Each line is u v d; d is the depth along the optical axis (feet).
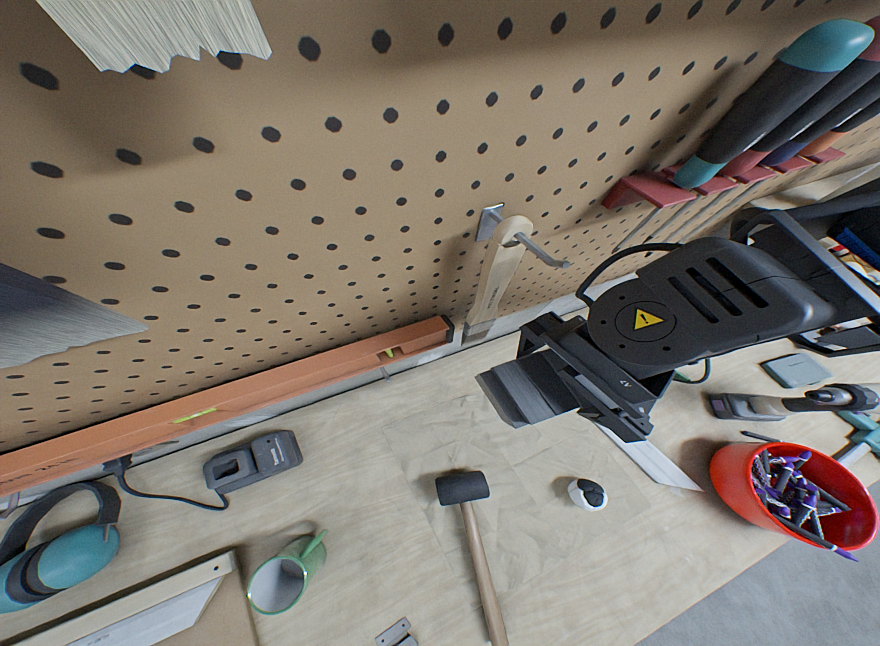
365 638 1.462
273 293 0.668
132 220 0.403
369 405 2.061
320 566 1.522
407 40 0.333
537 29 0.371
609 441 1.977
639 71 0.485
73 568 1.387
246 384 0.958
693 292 0.370
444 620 1.503
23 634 1.440
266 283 0.627
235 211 0.447
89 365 0.660
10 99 0.265
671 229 1.306
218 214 0.441
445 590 1.564
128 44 0.199
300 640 1.453
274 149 0.387
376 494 1.784
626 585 1.593
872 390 1.390
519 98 0.450
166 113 0.313
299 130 0.377
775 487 1.641
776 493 1.677
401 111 0.402
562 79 0.447
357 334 1.076
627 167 0.730
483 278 0.818
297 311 0.777
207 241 0.478
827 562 3.935
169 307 0.585
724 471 1.734
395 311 1.012
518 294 1.350
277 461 1.694
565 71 0.437
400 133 0.430
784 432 2.037
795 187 1.404
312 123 0.375
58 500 1.699
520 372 0.871
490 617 1.450
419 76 0.371
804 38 0.475
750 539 1.714
